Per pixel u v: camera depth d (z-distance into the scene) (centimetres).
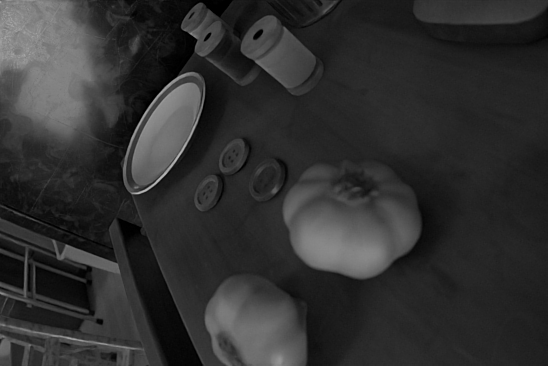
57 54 35.5
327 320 15.6
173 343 27.2
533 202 11.7
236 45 25.6
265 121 24.2
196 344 20.4
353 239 12.2
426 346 12.4
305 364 14.2
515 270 11.3
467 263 12.6
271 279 18.7
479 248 12.5
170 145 31.0
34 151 38.7
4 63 33.1
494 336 10.9
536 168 12.0
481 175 13.4
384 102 18.2
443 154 14.9
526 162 12.3
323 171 14.4
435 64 16.8
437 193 14.5
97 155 42.6
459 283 12.5
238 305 13.8
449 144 14.9
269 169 21.6
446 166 14.6
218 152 26.5
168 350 26.1
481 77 14.9
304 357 14.0
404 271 14.2
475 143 14.1
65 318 209.2
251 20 31.6
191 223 25.3
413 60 17.9
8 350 174.6
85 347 120.2
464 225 13.2
